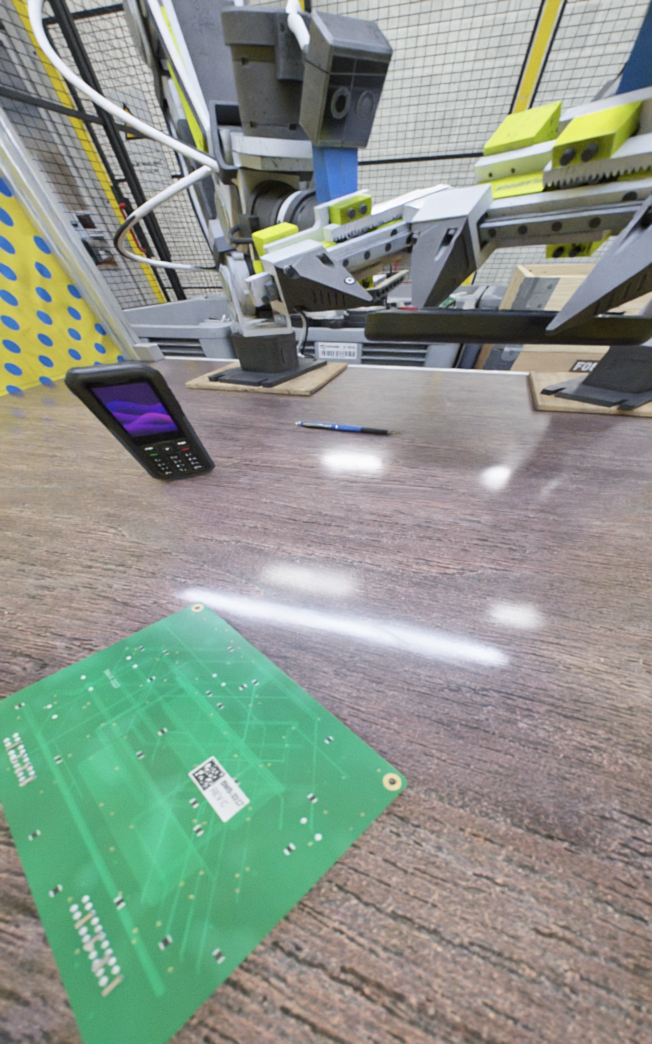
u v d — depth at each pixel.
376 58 0.166
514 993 0.091
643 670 0.159
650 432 0.366
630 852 0.111
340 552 0.226
